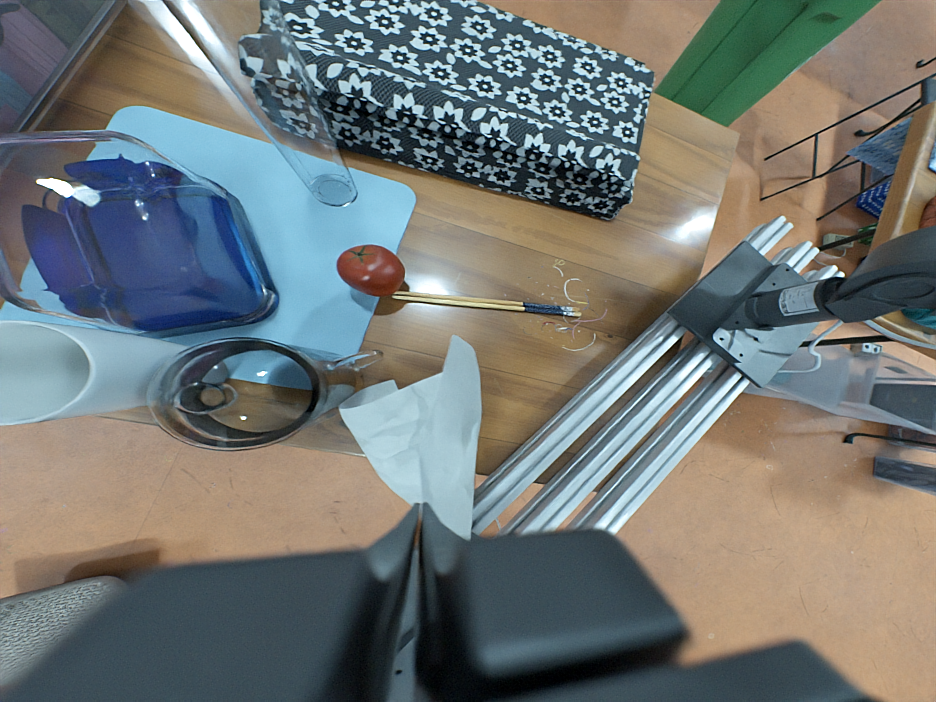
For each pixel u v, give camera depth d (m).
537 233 0.303
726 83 1.021
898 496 1.460
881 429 1.471
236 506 0.860
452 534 0.069
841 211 1.531
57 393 0.163
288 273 0.247
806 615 1.280
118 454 0.810
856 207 1.559
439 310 0.275
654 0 1.363
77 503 0.784
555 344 0.297
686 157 0.354
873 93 1.666
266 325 0.240
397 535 0.068
